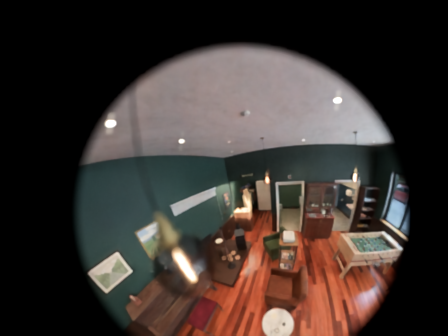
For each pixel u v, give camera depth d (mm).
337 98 489
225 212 3926
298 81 417
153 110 493
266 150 3156
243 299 1955
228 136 1585
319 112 814
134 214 1222
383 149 1417
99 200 746
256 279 2407
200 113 762
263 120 1119
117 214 981
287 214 5527
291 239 1863
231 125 1175
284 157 3050
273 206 3882
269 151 3137
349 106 540
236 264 2788
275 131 1562
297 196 5762
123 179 1036
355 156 2118
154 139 942
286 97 631
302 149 2738
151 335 945
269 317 1237
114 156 807
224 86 478
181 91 425
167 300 1242
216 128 1185
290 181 3295
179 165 2010
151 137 868
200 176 2660
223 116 912
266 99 675
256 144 2430
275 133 1670
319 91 474
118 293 788
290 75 372
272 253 2620
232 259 2984
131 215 1177
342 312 1095
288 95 599
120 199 1019
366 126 809
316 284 1862
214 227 3266
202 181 2742
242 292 2124
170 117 671
